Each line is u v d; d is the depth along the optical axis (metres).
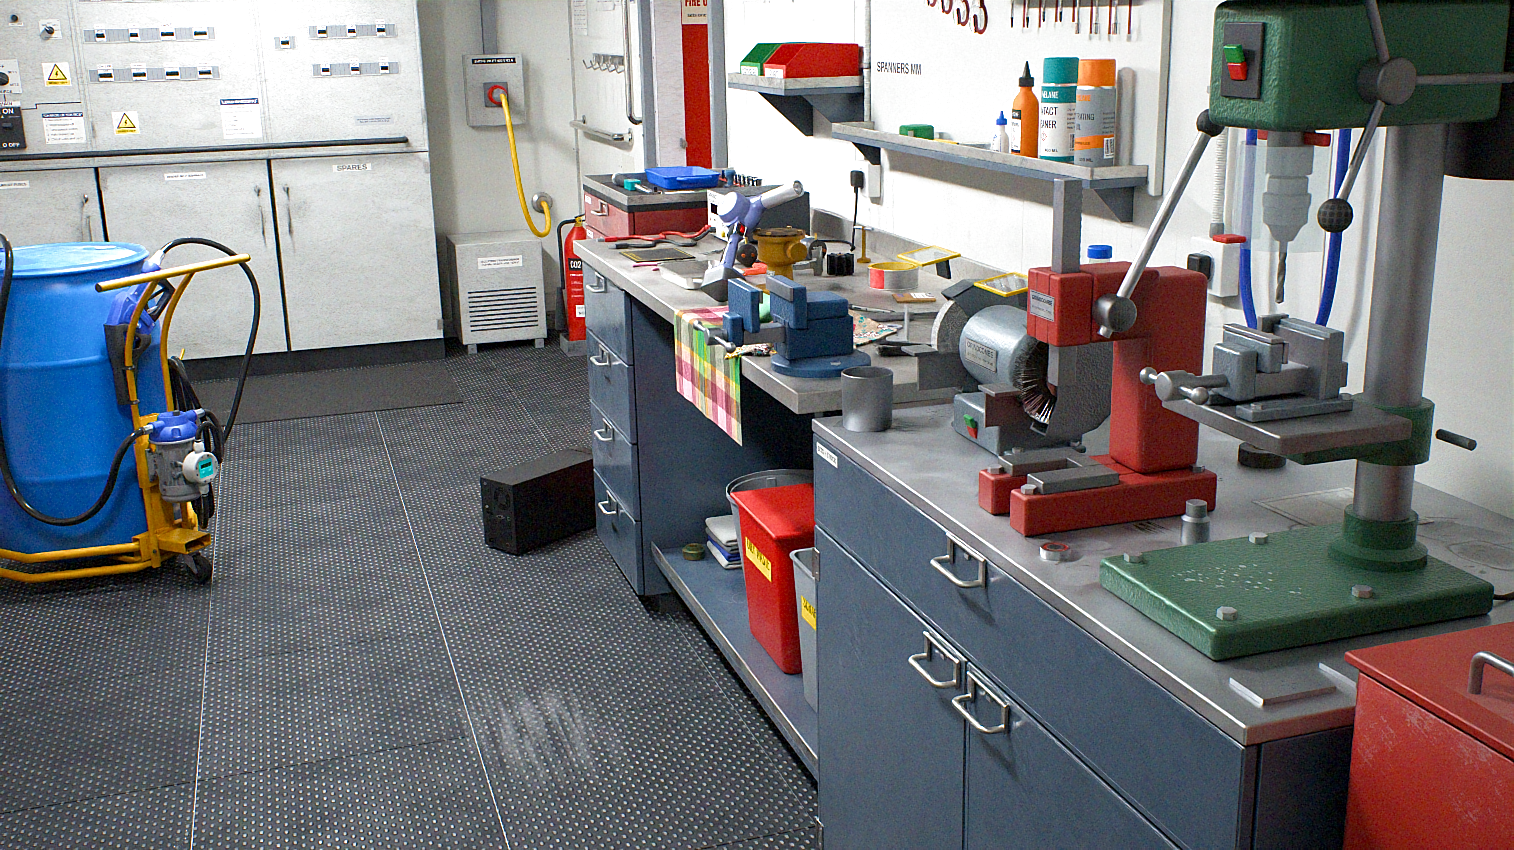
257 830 2.896
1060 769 1.704
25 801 3.024
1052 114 2.663
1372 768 1.311
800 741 2.775
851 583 2.306
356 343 6.708
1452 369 1.947
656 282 3.413
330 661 3.654
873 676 2.256
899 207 3.621
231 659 3.678
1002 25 2.984
